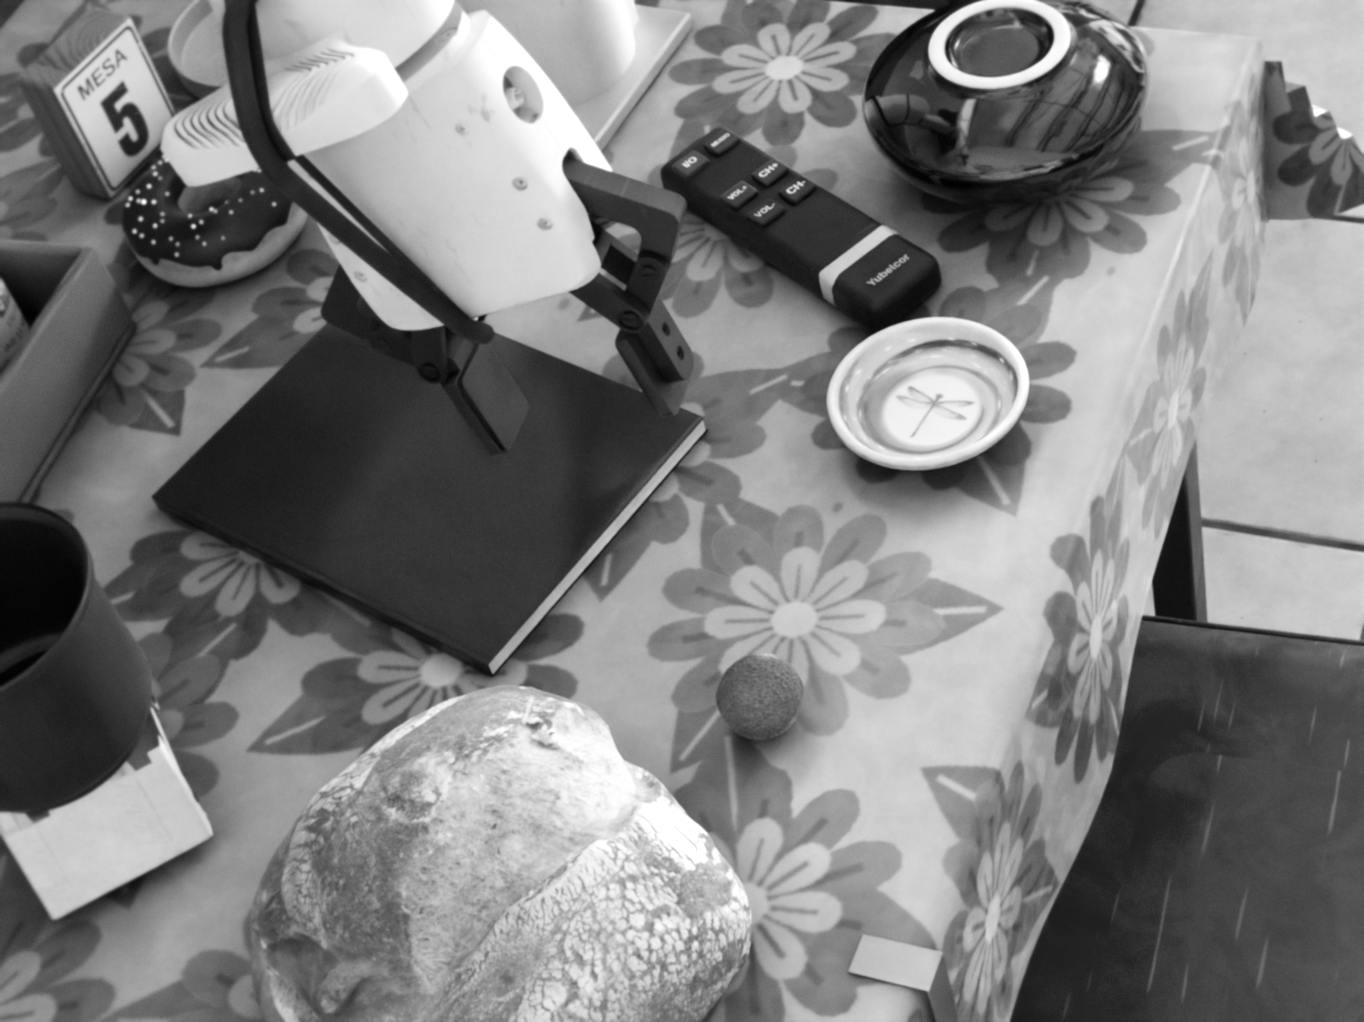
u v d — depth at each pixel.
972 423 1.092
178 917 0.999
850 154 1.246
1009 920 1.027
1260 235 1.290
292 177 0.752
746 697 0.980
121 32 1.302
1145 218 1.174
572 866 0.869
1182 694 1.340
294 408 1.178
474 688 1.052
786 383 1.143
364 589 1.089
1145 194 1.186
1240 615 1.936
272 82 0.757
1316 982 1.207
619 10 1.291
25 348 1.167
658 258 0.837
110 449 1.198
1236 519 2.003
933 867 0.949
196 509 1.144
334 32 0.765
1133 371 1.108
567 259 0.828
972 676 1.008
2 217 1.343
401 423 1.158
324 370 1.193
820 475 1.100
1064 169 1.149
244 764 1.047
